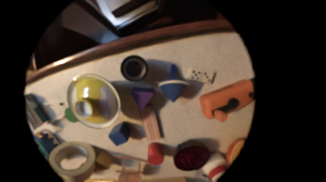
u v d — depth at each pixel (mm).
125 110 234
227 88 174
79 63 215
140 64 148
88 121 171
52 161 190
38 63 392
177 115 224
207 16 741
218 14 676
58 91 240
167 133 240
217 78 194
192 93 208
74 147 258
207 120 220
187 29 156
